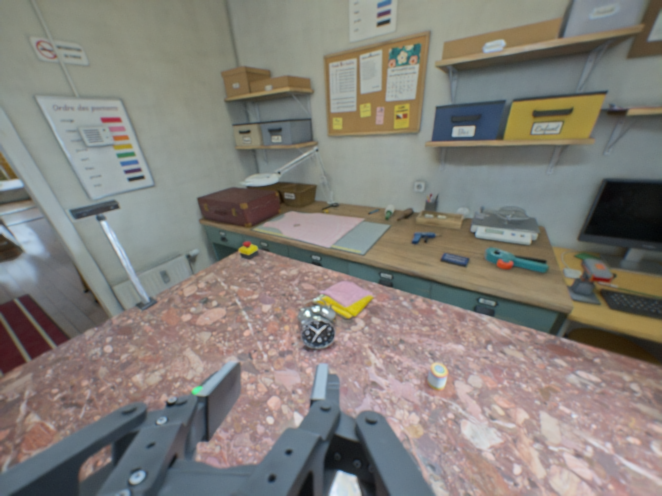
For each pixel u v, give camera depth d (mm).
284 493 60
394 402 591
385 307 889
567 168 1304
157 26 1585
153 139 1695
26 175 1250
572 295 1049
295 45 1779
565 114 1012
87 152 1422
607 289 1057
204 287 1081
